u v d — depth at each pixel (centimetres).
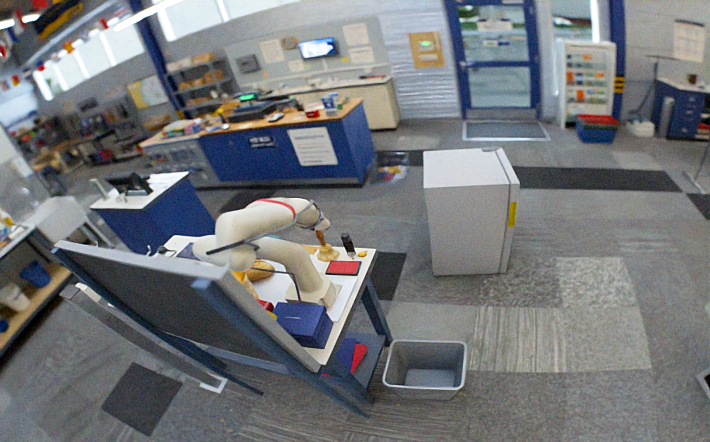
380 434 124.2
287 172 336.1
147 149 357.9
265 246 90.4
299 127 291.5
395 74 431.1
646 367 117.7
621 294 163.8
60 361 177.7
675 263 169.1
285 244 89.1
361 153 323.7
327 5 369.4
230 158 340.5
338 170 318.4
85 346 192.1
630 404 103.4
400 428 125.7
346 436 125.4
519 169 313.2
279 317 86.7
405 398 140.9
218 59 448.0
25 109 594.4
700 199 214.8
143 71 509.9
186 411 143.5
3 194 226.9
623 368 122.6
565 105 360.0
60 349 189.2
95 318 99.1
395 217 278.8
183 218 216.8
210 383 152.8
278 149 316.3
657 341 128.1
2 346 168.4
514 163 325.3
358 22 380.2
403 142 416.9
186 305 65.3
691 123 287.5
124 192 211.4
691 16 225.5
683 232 189.9
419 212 279.1
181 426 133.9
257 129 303.7
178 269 52.6
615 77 326.3
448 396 125.5
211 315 65.1
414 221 269.5
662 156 288.7
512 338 159.8
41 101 633.0
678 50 269.8
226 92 514.5
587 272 186.4
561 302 172.3
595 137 331.8
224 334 74.4
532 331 160.4
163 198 199.5
